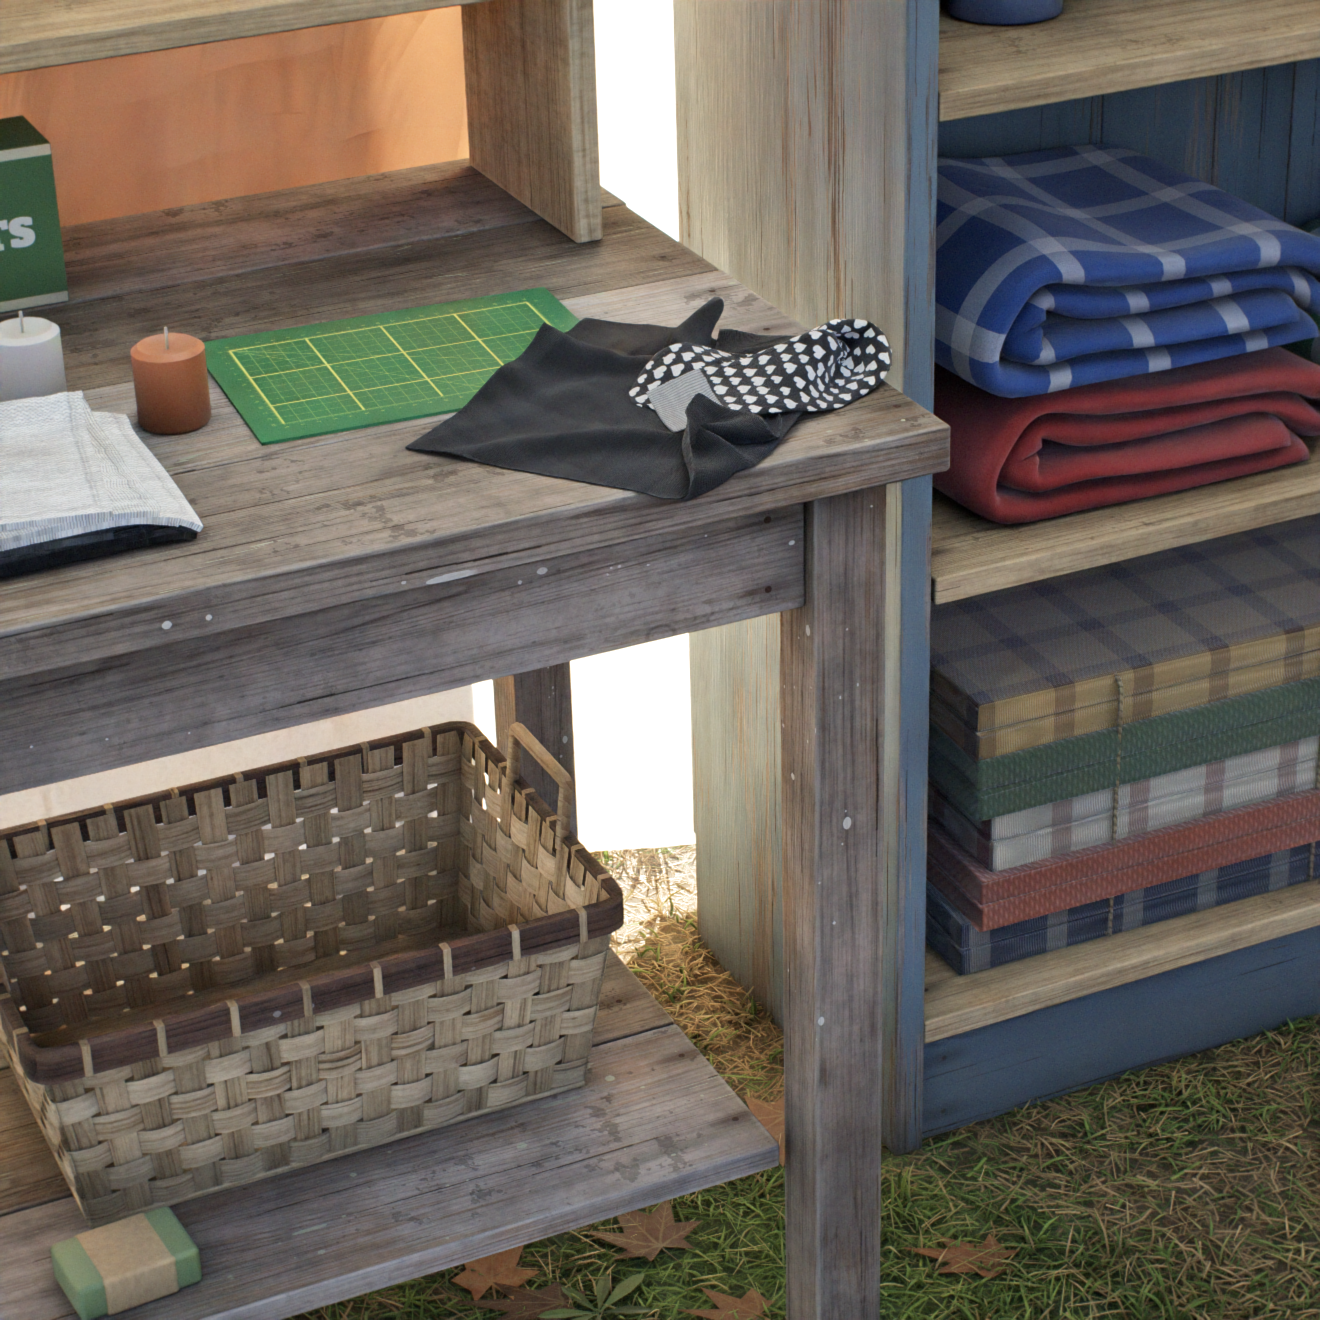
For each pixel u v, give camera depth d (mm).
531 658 1800
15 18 1922
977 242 2257
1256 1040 2538
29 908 2172
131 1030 1926
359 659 1750
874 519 1851
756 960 2591
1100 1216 2339
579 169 2086
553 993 2073
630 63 2461
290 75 2290
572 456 1779
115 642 1632
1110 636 2420
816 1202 2066
